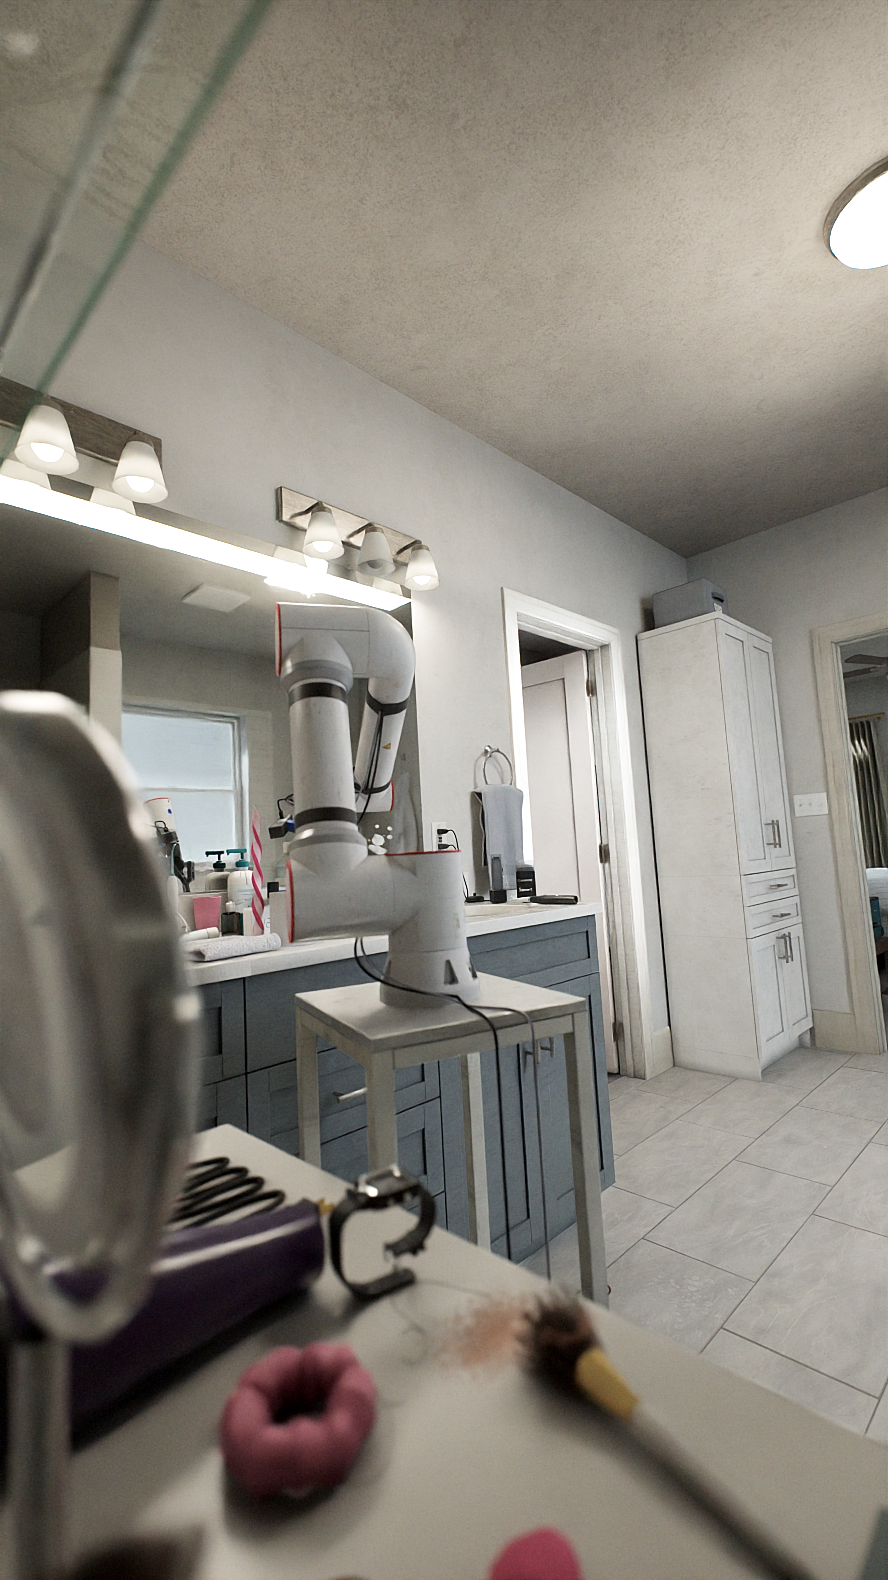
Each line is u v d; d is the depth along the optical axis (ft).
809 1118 8.498
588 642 10.773
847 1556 0.950
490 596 8.924
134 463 5.259
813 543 11.747
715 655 10.547
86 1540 1.031
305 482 6.993
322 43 4.632
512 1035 2.874
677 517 11.661
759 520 11.934
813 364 8.053
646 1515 1.023
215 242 6.063
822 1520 1.001
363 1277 1.644
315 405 7.203
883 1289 5.253
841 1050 11.095
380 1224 1.878
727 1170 7.284
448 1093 5.064
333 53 4.693
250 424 6.602
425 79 4.880
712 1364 1.311
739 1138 8.038
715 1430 1.164
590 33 4.658
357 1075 4.547
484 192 5.738
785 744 11.945
